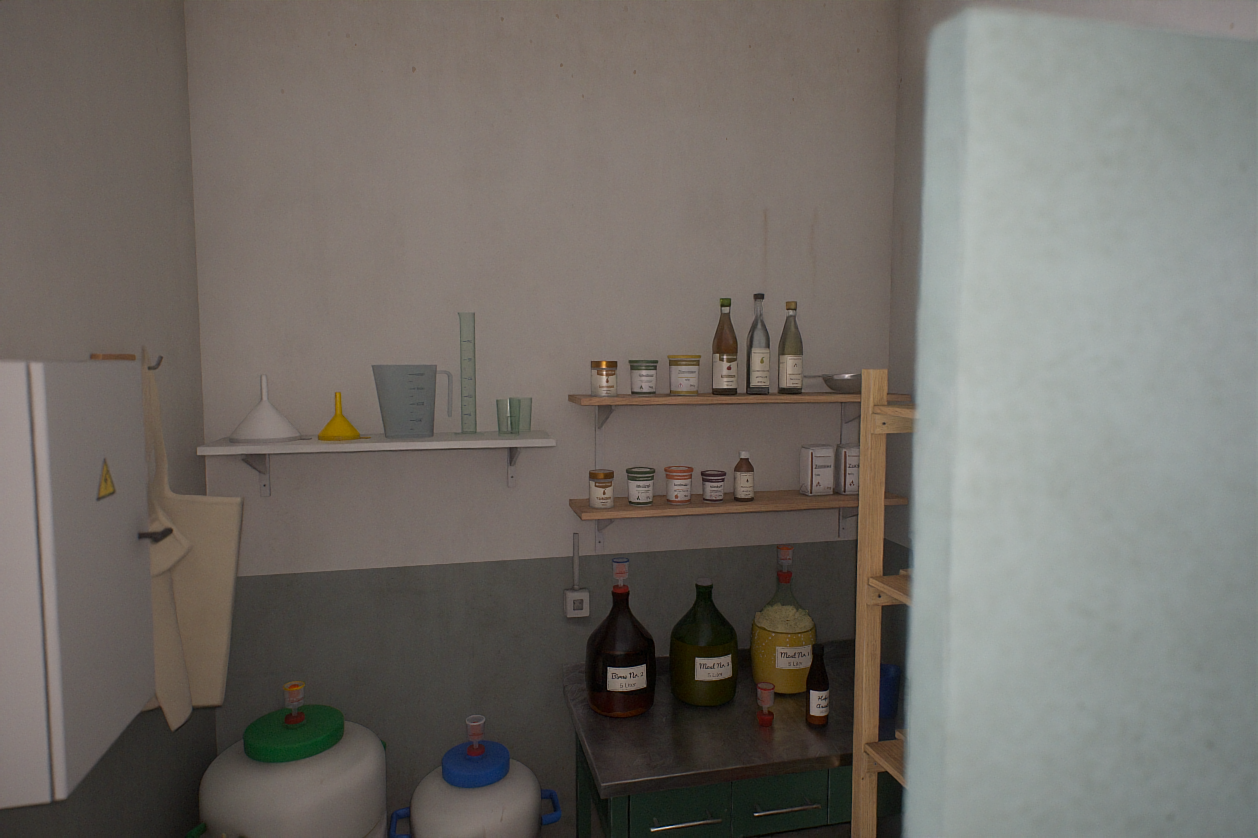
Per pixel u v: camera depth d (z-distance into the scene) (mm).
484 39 2101
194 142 1957
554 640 2277
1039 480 535
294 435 1917
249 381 2030
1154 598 566
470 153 2115
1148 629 567
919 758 561
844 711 2100
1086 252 530
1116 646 562
